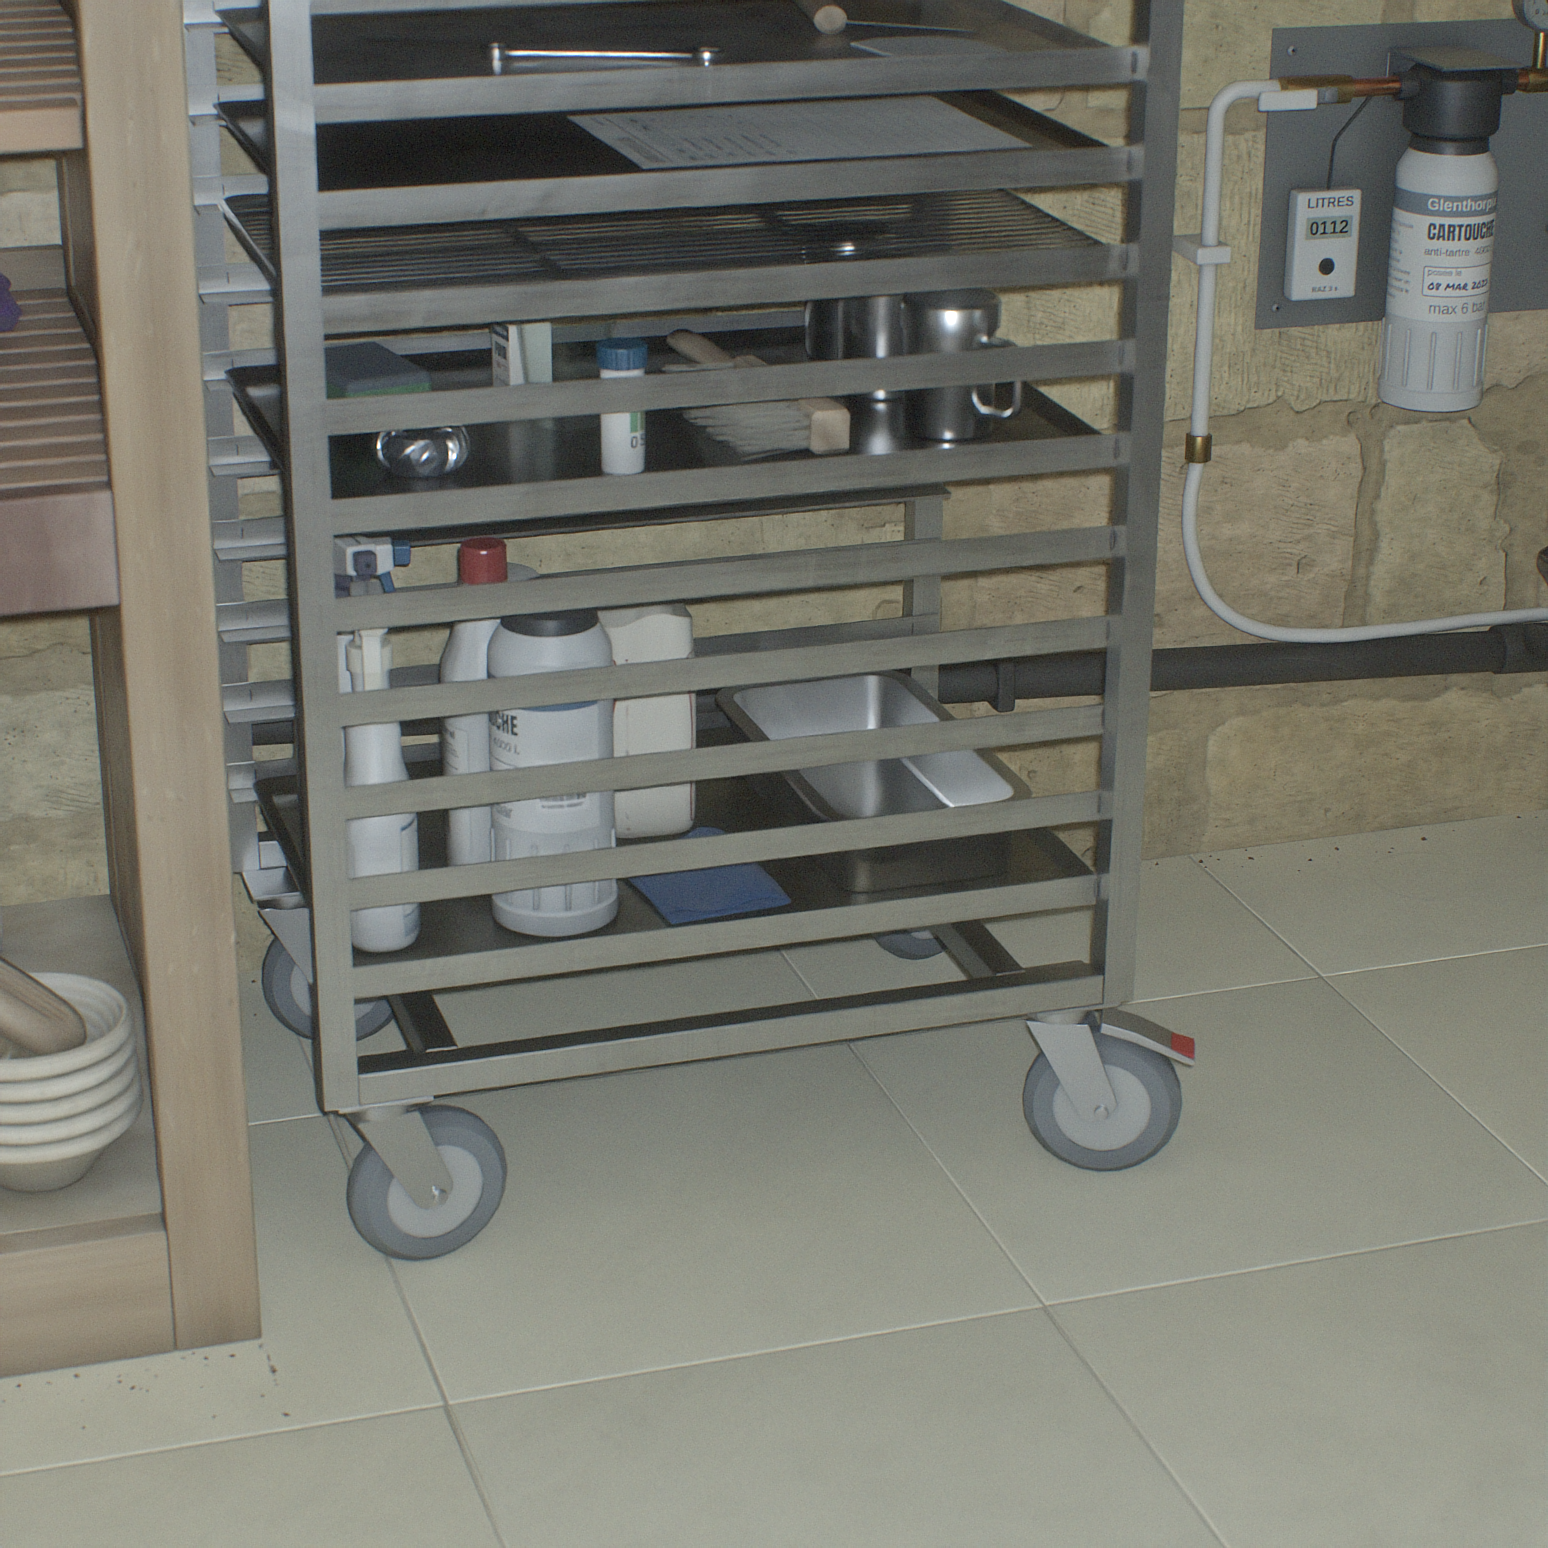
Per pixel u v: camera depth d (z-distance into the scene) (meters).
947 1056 2.766
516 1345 2.337
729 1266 2.442
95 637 2.688
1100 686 3.014
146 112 2.003
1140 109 2.254
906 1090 2.708
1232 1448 2.219
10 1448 2.208
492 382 2.549
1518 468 3.142
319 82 2.208
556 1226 2.495
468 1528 2.128
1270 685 3.140
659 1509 2.150
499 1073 2.363
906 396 2.413
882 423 2.446
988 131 2.421
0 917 2.693
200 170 2.504
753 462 2.349
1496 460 3.123
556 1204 2.527
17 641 2.743
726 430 2.405
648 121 2.447
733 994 2.876
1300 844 3.196
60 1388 2.278
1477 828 3.236
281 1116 2.658
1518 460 3.139
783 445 2.356
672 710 2.556
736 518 2.904
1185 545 2.993
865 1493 2.168
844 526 2.941
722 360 2.526
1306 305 2.980
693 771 2.350
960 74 2.220
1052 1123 2.558
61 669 2.770
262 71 2.633
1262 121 2.925
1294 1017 2.839
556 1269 2.436
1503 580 3.177
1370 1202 2.536
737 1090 2.706
